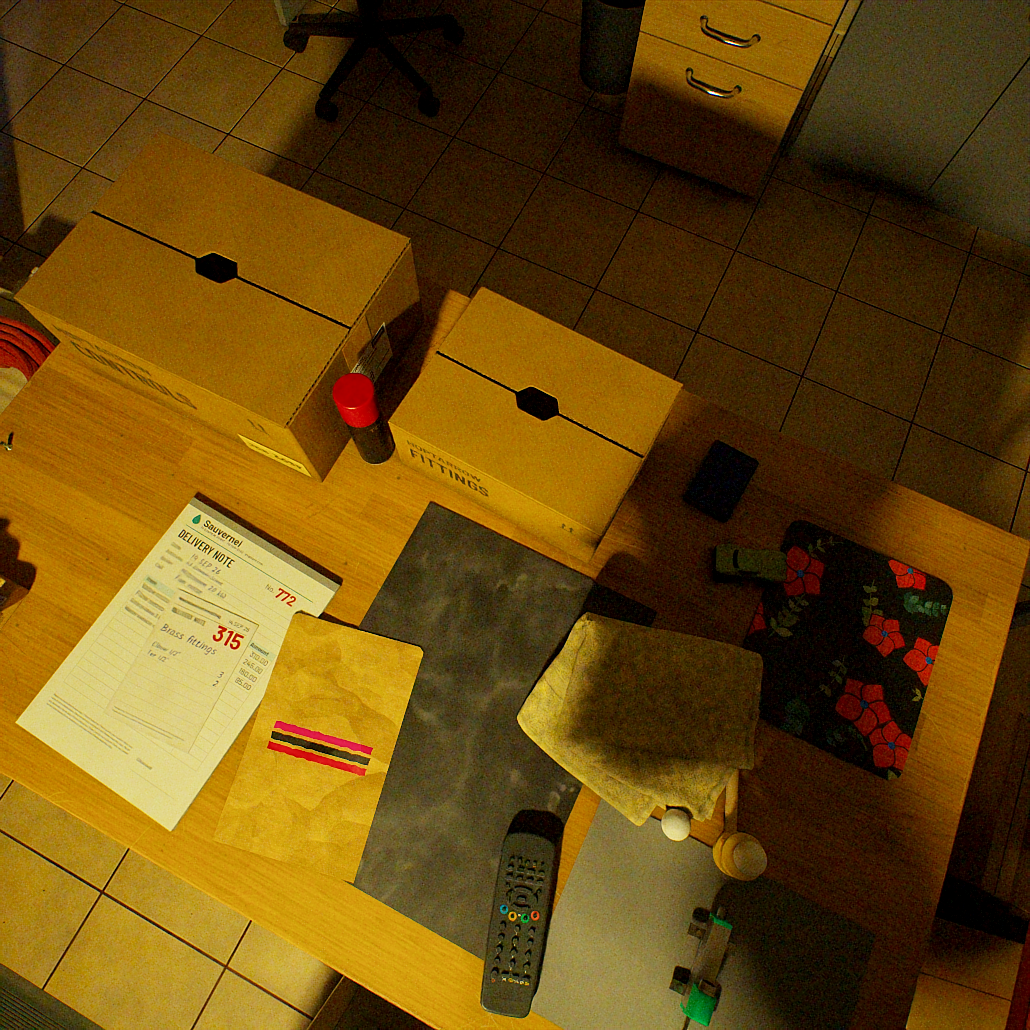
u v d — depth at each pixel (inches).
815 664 30.66
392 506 32.78
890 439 70.22
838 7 57.68
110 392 34.44
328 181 79.48
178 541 31.75
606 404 29.68
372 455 32.38
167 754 28.80
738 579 31.95
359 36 80.53
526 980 25.88
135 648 30.17
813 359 73.06
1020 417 71.32
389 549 32.10
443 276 75.58
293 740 29.21
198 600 30.84
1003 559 32.50
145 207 30.63
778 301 75.32
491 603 31.29
